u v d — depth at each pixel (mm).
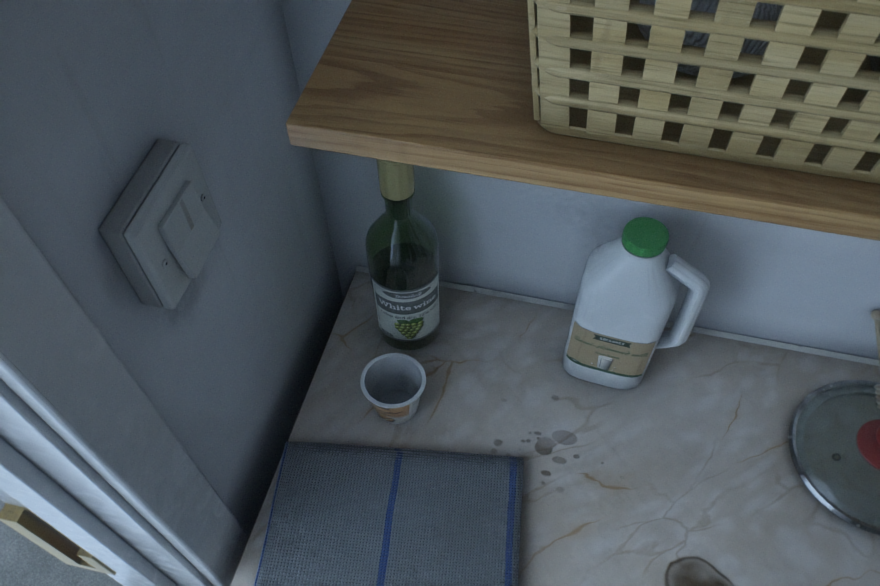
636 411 878
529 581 771
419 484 813
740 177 418
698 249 825
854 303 842
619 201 791
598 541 794
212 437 723
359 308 957
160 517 614
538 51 395
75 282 472
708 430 865
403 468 823
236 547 800
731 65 364
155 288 528
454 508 798
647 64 376
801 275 823
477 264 934
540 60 388
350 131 437
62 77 424
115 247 495
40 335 424
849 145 391
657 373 907
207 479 732
